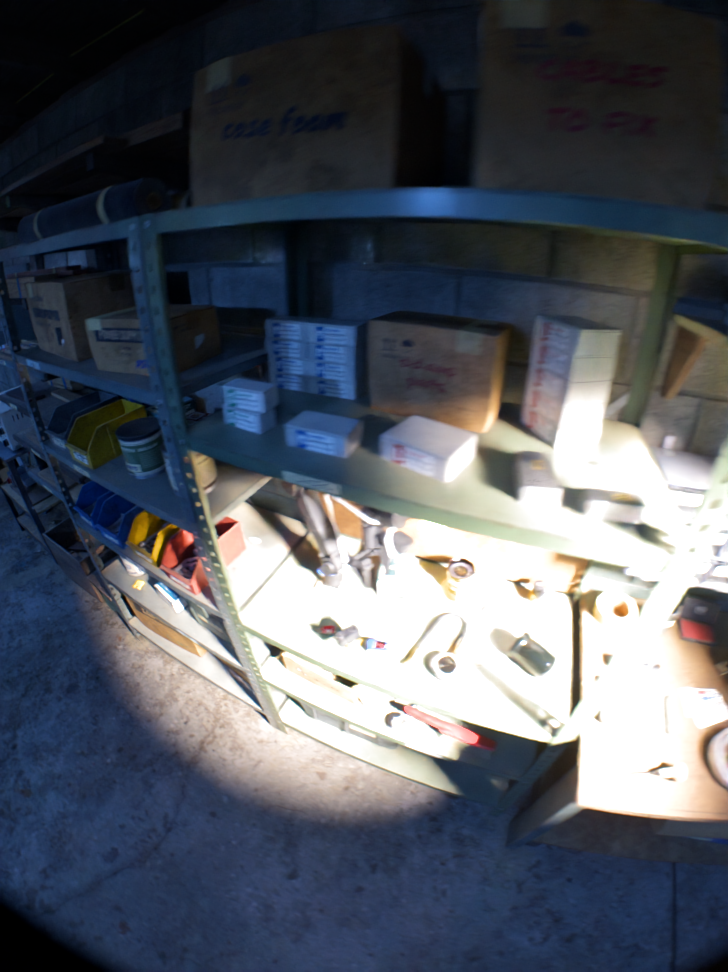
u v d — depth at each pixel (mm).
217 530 1206
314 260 954
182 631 1151
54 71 868
